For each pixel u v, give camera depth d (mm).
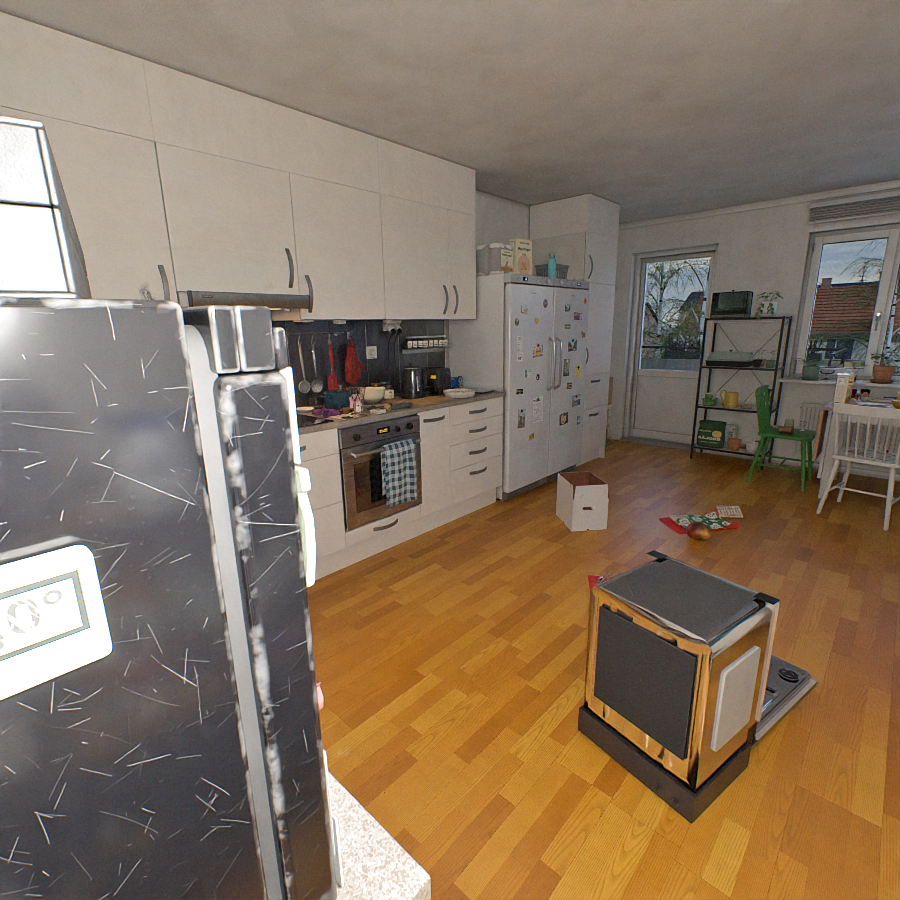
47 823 242
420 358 3849
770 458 4923
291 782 350
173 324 249
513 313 3580
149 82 2030
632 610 1452
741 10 1764
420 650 2168
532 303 3736
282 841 355
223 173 2288
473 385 3919
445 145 3020
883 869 1271
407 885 440
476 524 3536
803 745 1647
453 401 3288
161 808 284
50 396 218
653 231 5290
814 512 3638
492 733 1719
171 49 1939
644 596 1479
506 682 1964
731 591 1497
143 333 240
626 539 3244
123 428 240
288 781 348
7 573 205
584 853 1324
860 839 1346
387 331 3567
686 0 1703
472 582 2736
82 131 1896
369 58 2031
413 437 3065
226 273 2367
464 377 3967
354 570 2897
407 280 3199
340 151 2710
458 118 2633
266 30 1828
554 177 3719
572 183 3886
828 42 1978
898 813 1414
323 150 2636
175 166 2142
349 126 2709
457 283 3545
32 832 238
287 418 305
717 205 4713
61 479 225
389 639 2249
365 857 464
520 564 2932
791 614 2381
